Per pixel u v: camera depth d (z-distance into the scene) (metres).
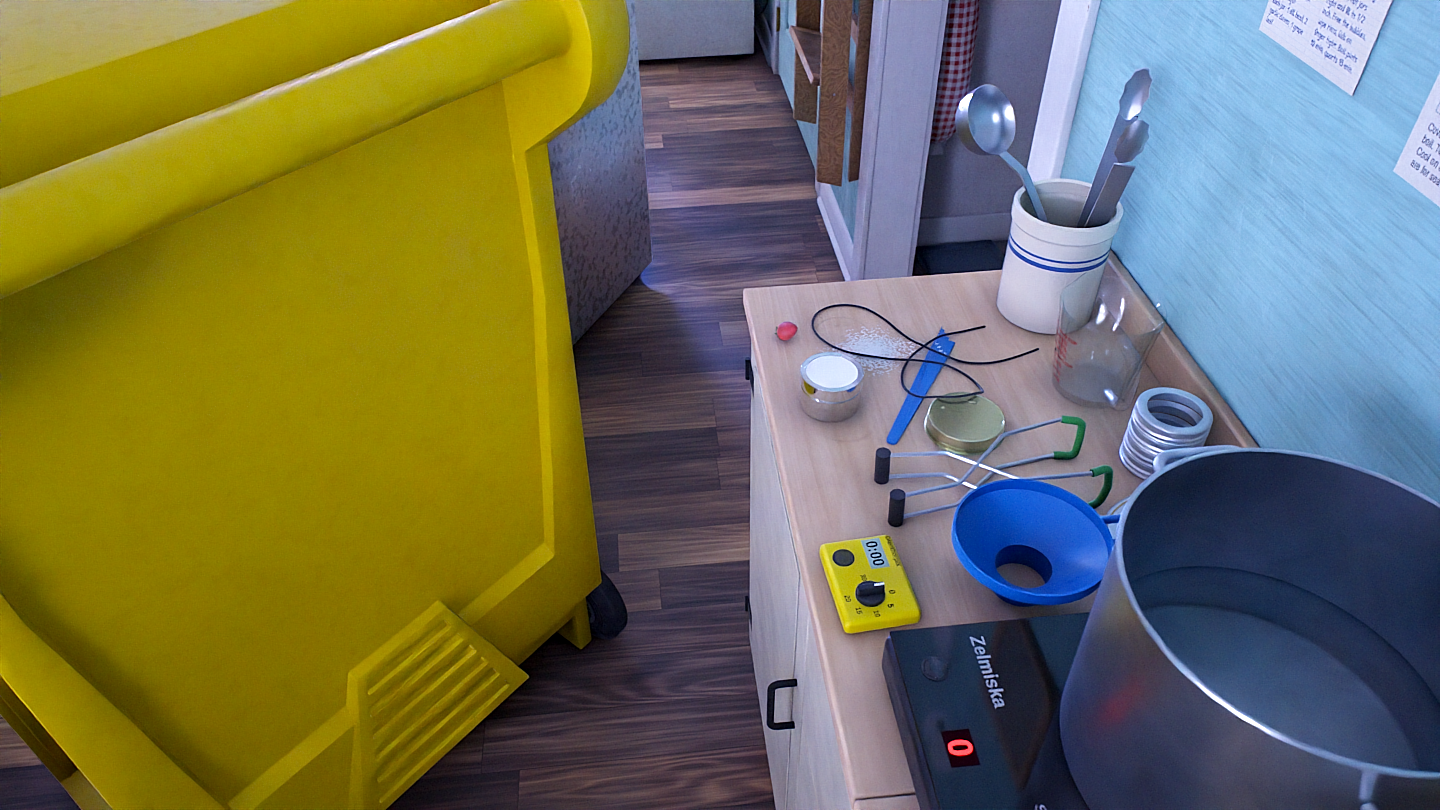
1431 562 0.679
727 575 2.056
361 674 1.374
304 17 0.934
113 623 1.047
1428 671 0.699
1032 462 1.070
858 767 0.809
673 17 3.925
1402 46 0.785
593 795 1.701
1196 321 1.106
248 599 1.179
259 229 0.989
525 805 1.690
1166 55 1.124
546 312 1.354
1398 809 0.546
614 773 1.731
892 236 2.646
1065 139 1.386
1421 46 0.766
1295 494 0.723
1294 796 0.561
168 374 0.978
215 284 0.977
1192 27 1.069
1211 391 1.068
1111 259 1.264
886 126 2.439
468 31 0.955
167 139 0.783
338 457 1.196
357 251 1.092
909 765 0.786
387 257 1.128
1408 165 0.785
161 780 1.163
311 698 1.338
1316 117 0.888
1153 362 1.170
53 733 1.023
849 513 1.019
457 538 1.440
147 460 0.999
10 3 0.917
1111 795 0.681
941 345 1.221
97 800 1.601
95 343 0.908
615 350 2.635
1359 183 0.842
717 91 3.856
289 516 1.175
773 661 1.385
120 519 1.003
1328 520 0.723
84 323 0.893
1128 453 1.054
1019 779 0.735
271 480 1.131
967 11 2.375
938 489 0.990
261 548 1.162
